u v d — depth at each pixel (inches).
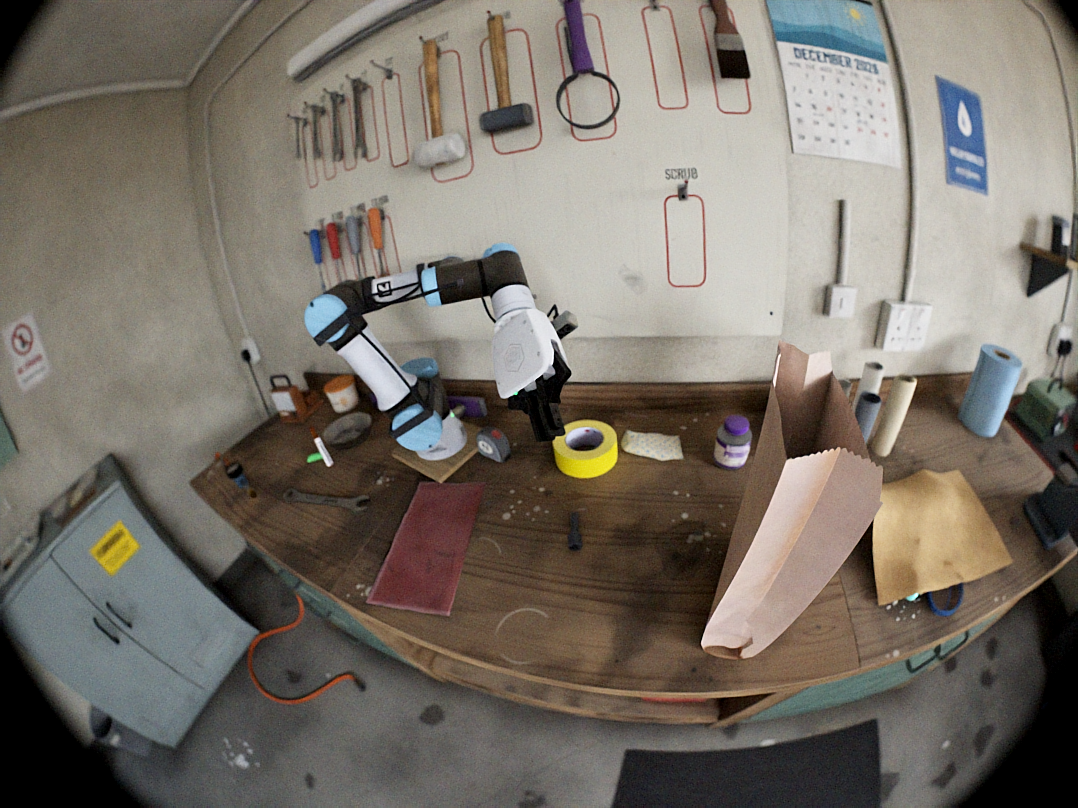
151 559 20.26
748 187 21.88
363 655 35.40
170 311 38.41
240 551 46.87
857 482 6.29
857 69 14.87
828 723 15.86
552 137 24.16
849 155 18.66
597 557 18.71
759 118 19.32
